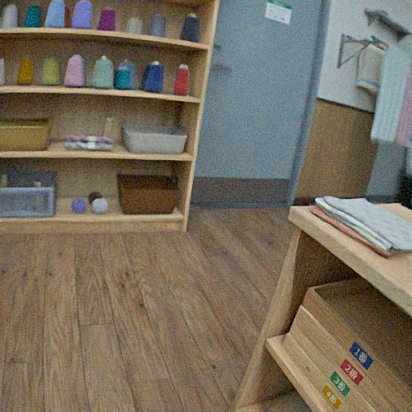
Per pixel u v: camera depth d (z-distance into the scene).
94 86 1.424
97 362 0.901
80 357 0.904
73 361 0.881
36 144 1.411
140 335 1.057
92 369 0.869
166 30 1.677
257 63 2.049
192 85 1.719
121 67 1.495
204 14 1.552
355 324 0.506
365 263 0.383
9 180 1.659
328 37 2.080
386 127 2.194
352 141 2.552
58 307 1.103
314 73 2.209
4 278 1.177
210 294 1.352
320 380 0.490
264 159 2.370
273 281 1.508
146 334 1.067
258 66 2.060
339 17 2.042
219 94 2.046
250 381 0.686
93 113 1.724
